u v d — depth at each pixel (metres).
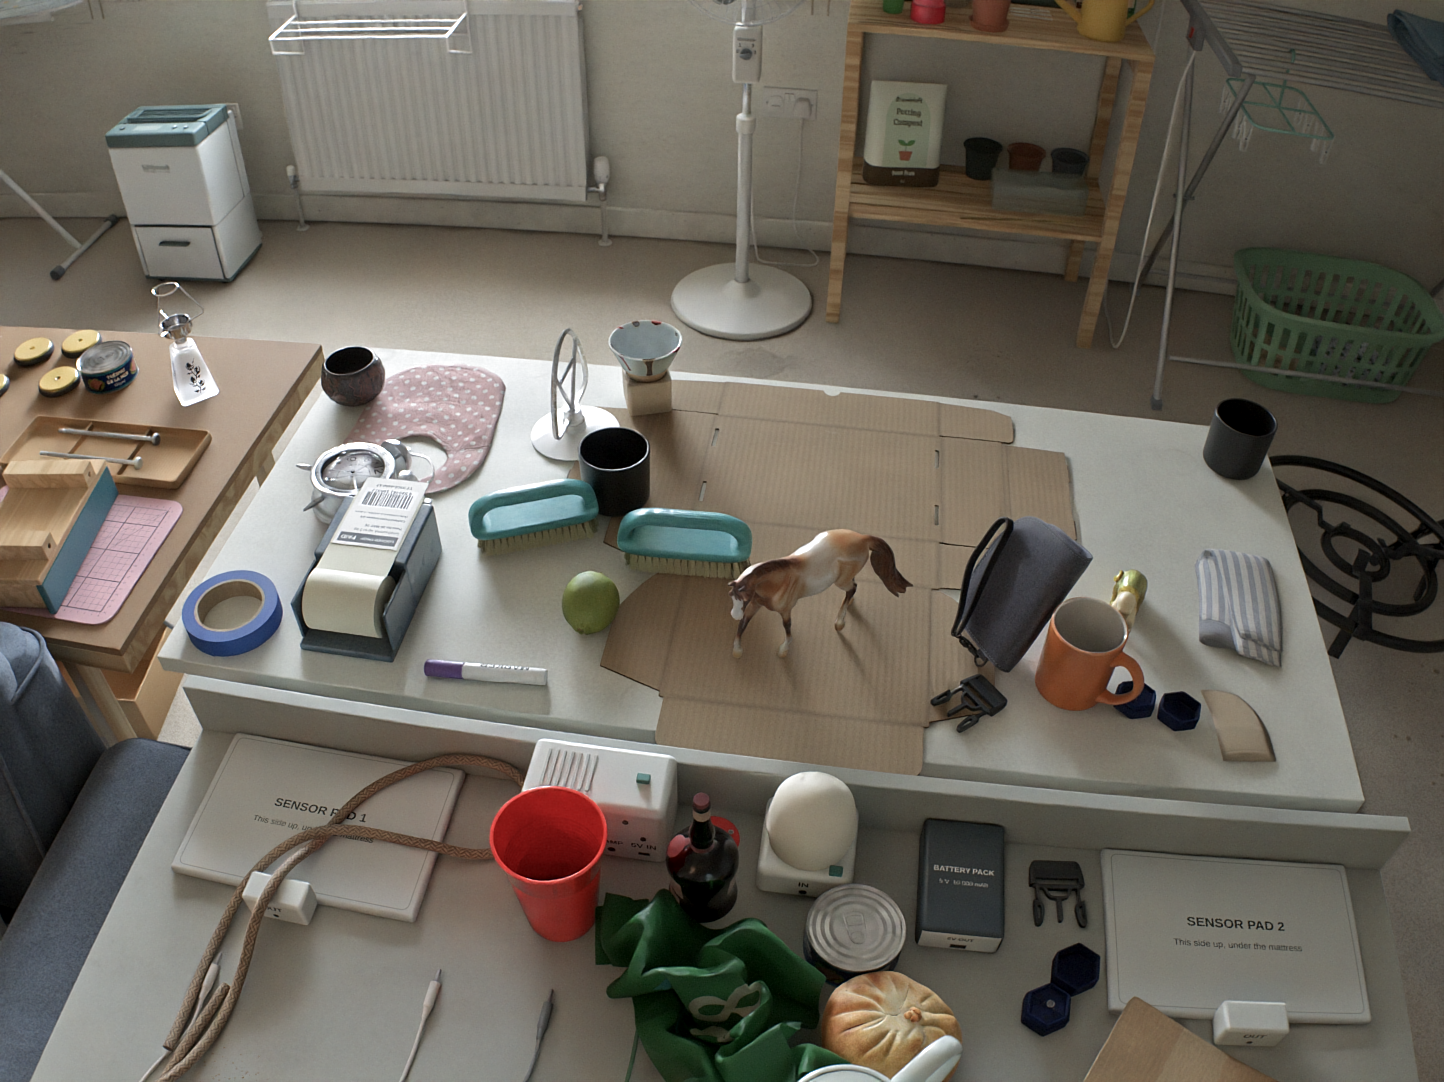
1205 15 2.408
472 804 1.099
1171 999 0.918
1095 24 2.432
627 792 1.007
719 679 1.208
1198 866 1.015
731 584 1.102
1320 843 0.990
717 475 1.449
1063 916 0.997
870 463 1.464
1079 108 2.911
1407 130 2.735
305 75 3.110
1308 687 1.182
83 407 1.589
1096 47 2.419
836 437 1.503
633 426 1.524
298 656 1.239
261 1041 0.913
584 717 1.177
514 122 3.125
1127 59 2.566
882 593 1.296
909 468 1.456
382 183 3.321
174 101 3.323
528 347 2.981
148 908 1.005
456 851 1.042
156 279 3.310
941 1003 0.886
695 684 1.204
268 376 1.631
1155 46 2.723
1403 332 2.838
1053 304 3.124
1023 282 3.209
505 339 3.010
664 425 1.525
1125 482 1.437
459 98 3.103
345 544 1.260
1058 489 1.424
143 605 1.296
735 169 3.219
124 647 1.255
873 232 3.265
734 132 3.141
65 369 1.636
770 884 1.009
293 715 1.111
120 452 1.504
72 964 1.081
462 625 1.272
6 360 1.691
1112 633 1.158
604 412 1.542
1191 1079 0.866
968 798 1.018
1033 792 1.017
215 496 1.437
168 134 2.927
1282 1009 0.879
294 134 3.253
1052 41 2.436
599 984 0.961
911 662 1.221
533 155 3.192
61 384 1.607
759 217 3.304
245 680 1.235
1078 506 1.405
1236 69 2.172
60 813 1.241
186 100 3.316
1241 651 1.213
